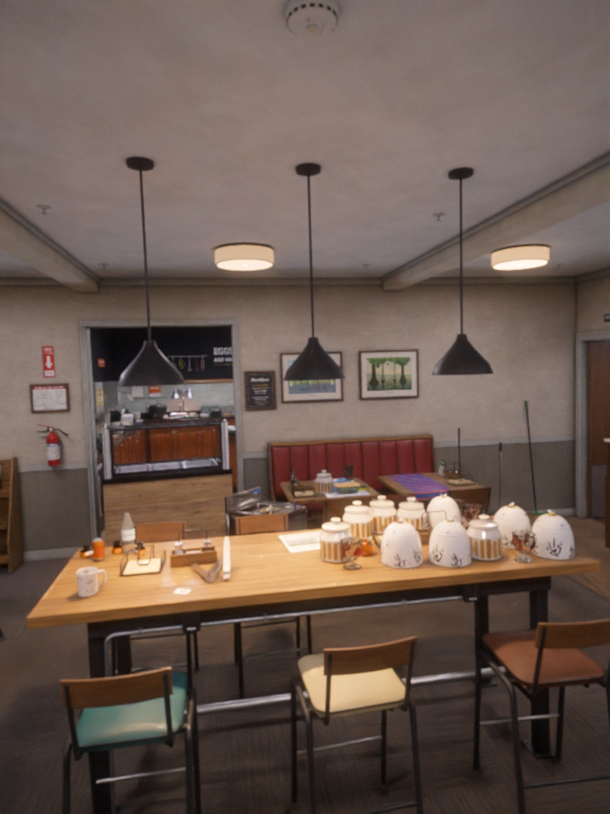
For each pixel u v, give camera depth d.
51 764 2.632
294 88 1.834
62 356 5.390
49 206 3.044
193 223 3.468
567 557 2.524
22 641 3.834
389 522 2.960
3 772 2.596
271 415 5.771
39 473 5.422
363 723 2.841
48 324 5.351
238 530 3.433
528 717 2.475
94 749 1.809
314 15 1.400
